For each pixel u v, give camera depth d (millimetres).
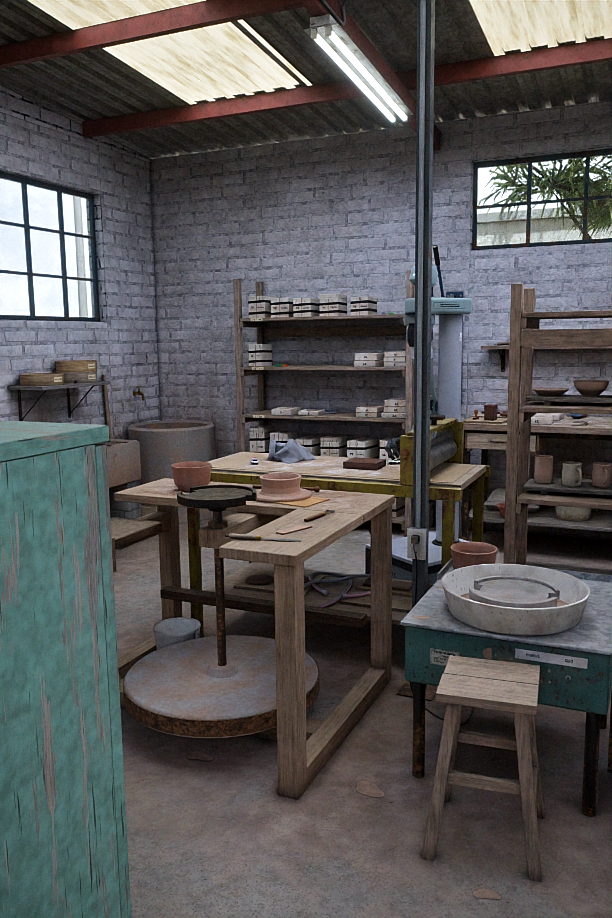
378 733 2759
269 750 2654
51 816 875
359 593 3513
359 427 5923
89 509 907
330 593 3610
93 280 5889
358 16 3992
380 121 5466
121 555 5097
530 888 1975
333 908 1914
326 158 5719
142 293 6338
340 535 2549
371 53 4043
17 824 827
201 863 2085
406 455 3101
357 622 3041
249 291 6139
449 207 5407
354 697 2887
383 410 5824
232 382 6321
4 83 4914
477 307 5430
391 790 2411
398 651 3479
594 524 4783
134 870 2061
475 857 2095
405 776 2487
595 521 4860
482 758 2587
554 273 5188
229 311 6241
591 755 2237
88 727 926
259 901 1941
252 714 2507
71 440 873
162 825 2251
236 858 2104
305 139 5767
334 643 3580
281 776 2377
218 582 2759
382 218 5613
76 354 5653
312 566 4797
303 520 2664
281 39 4233
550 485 3462
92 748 935
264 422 6210
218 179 6106
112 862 983
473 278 5411
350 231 5726
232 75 4735
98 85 4914
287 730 2344
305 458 3715
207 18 3824
